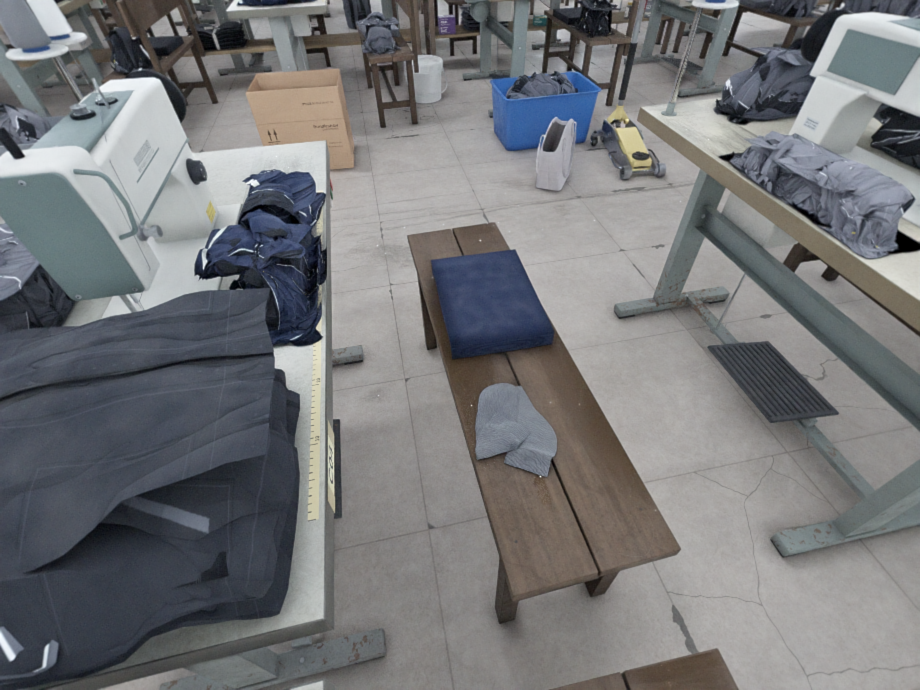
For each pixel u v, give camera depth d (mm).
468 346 1052
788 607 1097
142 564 382
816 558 1172
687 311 1841
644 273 2024
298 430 589
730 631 1064
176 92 874
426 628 1081
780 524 1234
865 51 964
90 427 403
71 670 364
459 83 3986
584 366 1646
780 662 1022
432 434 1458
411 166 2847
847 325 1097
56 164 527
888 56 925
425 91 3583
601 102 3563
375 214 2443
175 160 817
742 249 1407
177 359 461
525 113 2803
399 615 1101
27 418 400
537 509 815
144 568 381
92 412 411
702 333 1751
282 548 452
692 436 1431
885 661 1021
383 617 1099
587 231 2276
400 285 2006
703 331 1758
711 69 3491
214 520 408
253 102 2517
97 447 394
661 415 1489
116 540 380
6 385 417
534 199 2517
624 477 855
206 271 668
